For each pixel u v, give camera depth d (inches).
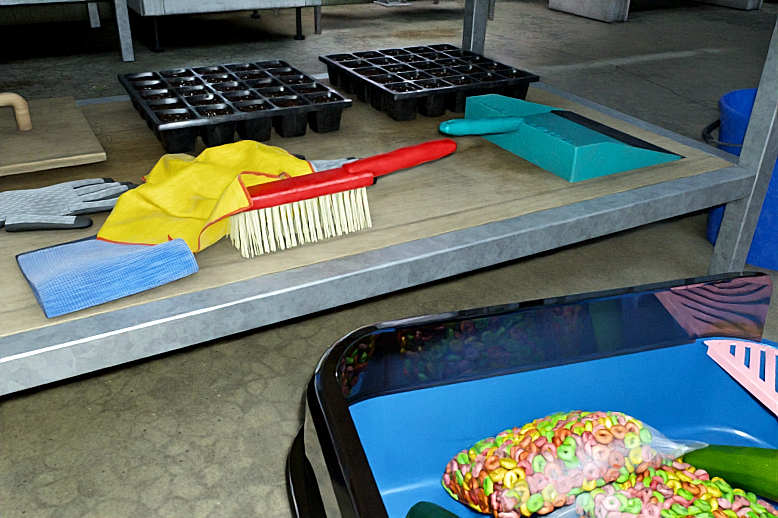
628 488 24.06
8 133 37.67
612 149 36.70
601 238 48.52
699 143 42.29
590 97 79.32
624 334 28.67
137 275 25.59
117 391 33.13
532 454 22.93
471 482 24.15
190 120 37.14
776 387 30.08
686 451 28.99
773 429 30.45
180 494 27.83
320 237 29.85
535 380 28.41
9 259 27.78
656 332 29.17
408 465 28.01
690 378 30.79
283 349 36.38
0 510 26.88
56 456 29.41
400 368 26.16
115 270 25.50
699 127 70.90
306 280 27.01
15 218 29.66
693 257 46.48
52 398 32.57
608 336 28.46
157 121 36.86
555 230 32.28
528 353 27.67
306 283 26.83
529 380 28.32
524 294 41.79
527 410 28.80
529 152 38.61
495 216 32.50
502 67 50.02
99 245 28.39
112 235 28.86
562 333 27.60
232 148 34.41
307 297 27.04
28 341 23.10
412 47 53.98
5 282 26.27
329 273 27.52
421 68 49.34
